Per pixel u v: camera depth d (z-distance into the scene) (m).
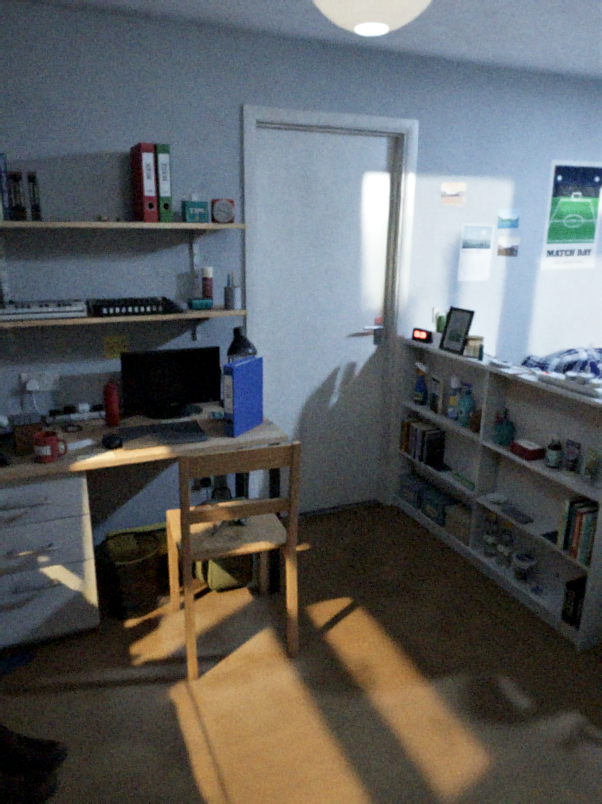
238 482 3.017
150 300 2.690
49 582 2.250
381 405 3.418
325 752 1.881
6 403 2.565
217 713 2.024
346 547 3.063
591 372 3.199
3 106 2.287
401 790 1.759
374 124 2.876
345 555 2.990
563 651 2.339
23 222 2.194
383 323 3.282
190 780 1.781
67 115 2.377
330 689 2.134
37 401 2.613
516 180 3.296
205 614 2.529
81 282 2.557
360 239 3.097
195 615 2.522
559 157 3.369
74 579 2.285
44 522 2.184
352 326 3.211
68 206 2.463
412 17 1.211
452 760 1.859
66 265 2.517
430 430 3.193
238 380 2.393
